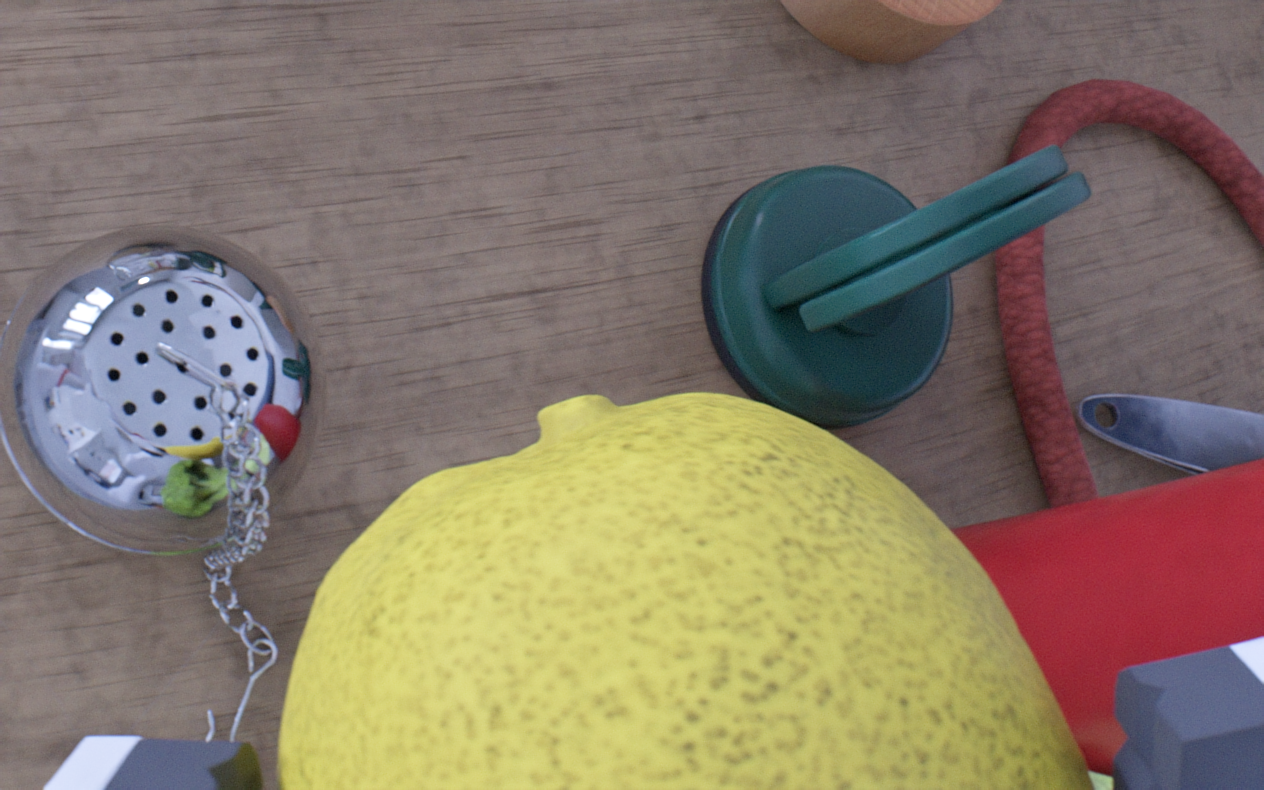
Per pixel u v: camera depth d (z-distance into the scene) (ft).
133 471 0.609
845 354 0.896
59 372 0.617
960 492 0.946
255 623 0.745
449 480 0.414
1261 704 0.307
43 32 0.845
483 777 0.301
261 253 0.841
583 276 0.911
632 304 0.916
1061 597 0.660
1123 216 1.105
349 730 0.330
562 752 0.298
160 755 0.357
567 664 0.312
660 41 1.006
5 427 0.642
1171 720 0.311
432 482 0.416
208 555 0.718
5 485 0.732
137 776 0.344
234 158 0.859
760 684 0.305
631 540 0.334
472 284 0.882
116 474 0.610
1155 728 0.319
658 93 0.988
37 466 0.625
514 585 0.330
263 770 0.716
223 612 0.736
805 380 0.881
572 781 0.294
